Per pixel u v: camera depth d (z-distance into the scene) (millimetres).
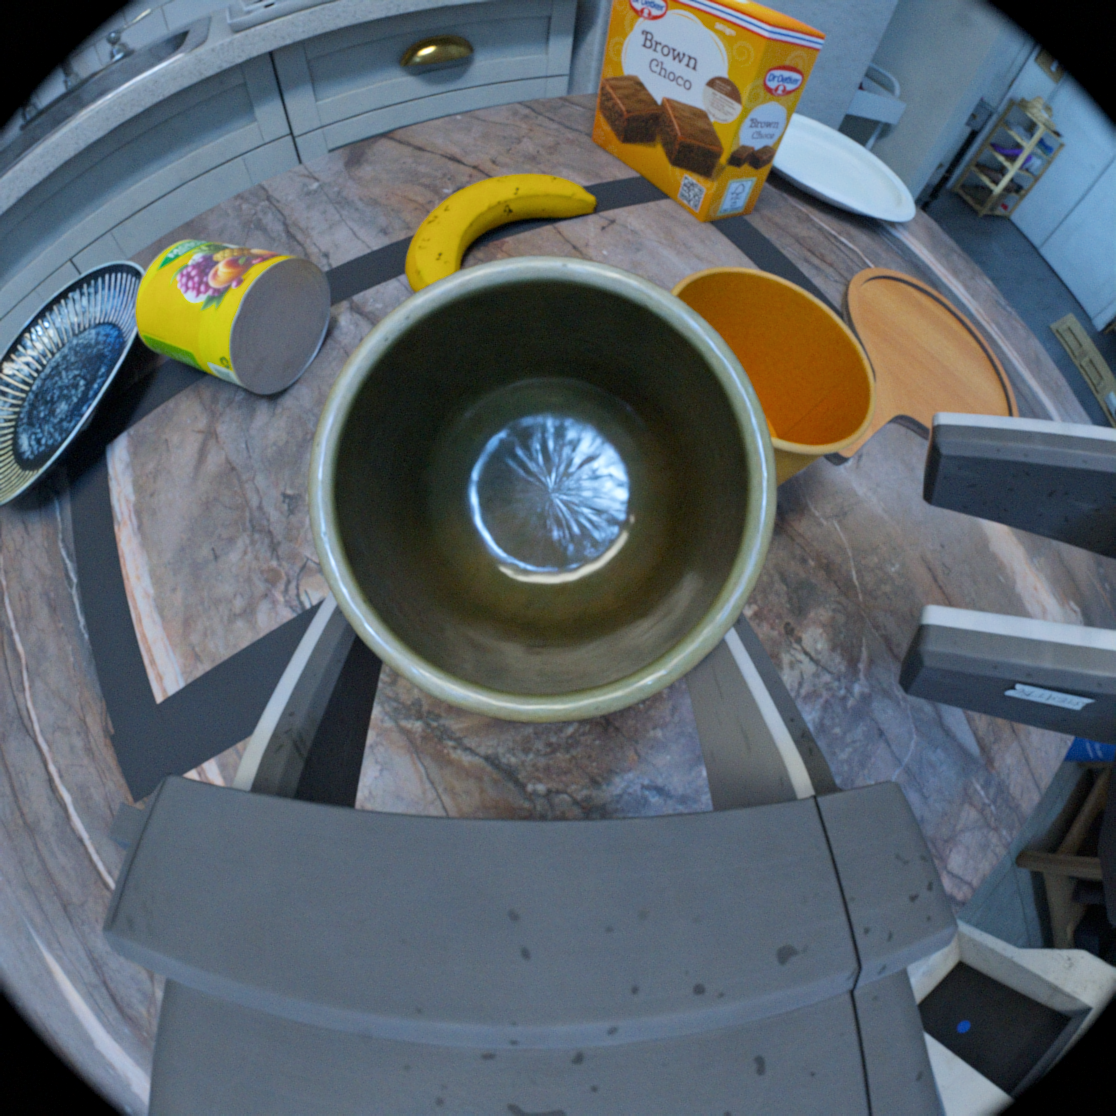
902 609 242
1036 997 145
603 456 145
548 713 85
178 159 364
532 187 275
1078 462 55
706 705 102
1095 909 668
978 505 78
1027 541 268
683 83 237
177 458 235
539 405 143
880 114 745
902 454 274
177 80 244
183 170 379
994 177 1695
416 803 198
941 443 73
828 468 264
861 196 379
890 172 369
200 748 193
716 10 170
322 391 253
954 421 73
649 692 84
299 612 218
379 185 315
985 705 62
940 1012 203
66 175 258
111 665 197
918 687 68
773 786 69
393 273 283
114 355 244
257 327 203
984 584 253
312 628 88
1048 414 318
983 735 224
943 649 58
